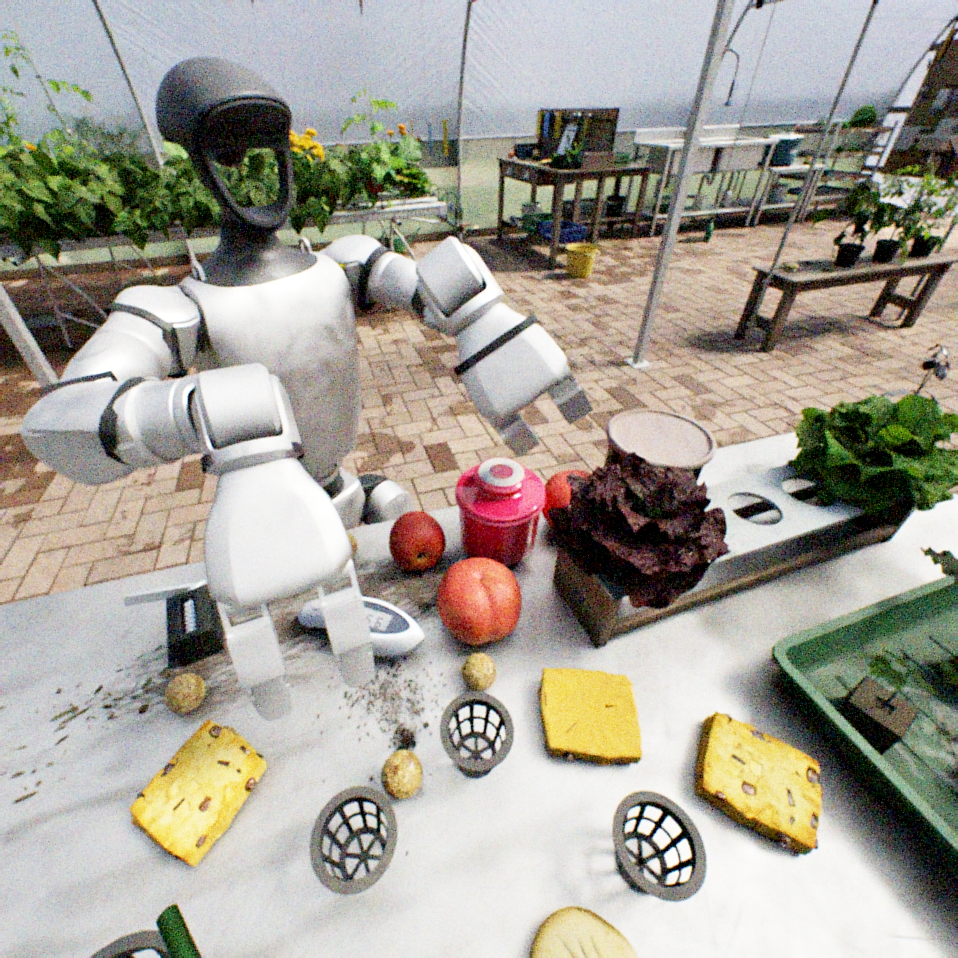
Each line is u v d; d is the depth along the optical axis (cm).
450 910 31.4
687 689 42.8
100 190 255.5
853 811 35.2
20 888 32.9
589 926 29.6
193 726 41.3
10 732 41.2
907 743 38.6
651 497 43.6
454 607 42.7
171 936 16.0
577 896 31.8
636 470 44.8
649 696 42.4
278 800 36.7
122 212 260.3
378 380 276.0
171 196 257.1
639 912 31.1
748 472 67.3
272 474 28.9
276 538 28.3
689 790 36.6
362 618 30.7
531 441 43.5
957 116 552.2
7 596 157.6
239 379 28.9
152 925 31.2
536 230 472.8
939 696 41.6
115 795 37.2
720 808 35.2
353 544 54.6
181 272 474.8
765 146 546.3
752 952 29.6
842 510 48.8
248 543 27.8
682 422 57.1
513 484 49.0
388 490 87.8
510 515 48.5
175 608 46.5
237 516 27.8
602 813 35.5
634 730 38.1
